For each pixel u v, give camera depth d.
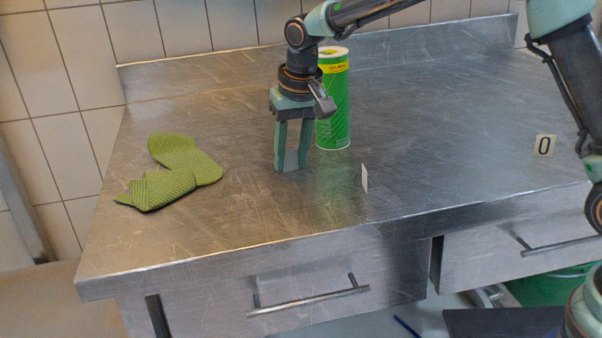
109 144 1.246
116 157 0.911
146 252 0.641
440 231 0.747
